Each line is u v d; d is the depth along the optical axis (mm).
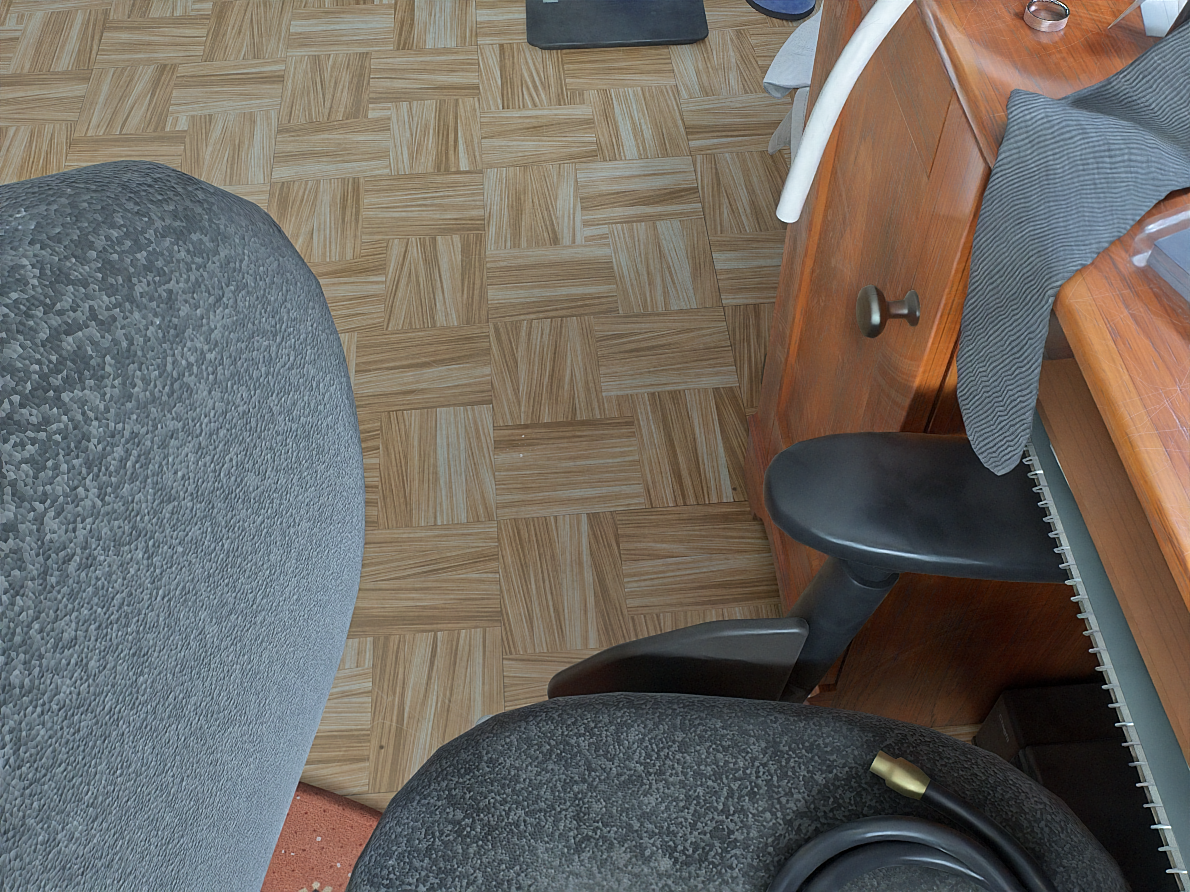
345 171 1672
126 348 324
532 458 1358
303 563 455
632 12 1863
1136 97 549
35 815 293
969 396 566
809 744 696
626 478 1339
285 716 484
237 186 1655
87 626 312
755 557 1273
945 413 733
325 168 1676
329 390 445
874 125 777
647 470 1345
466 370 1441
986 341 540
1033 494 636
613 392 1417
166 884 384
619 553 1278
